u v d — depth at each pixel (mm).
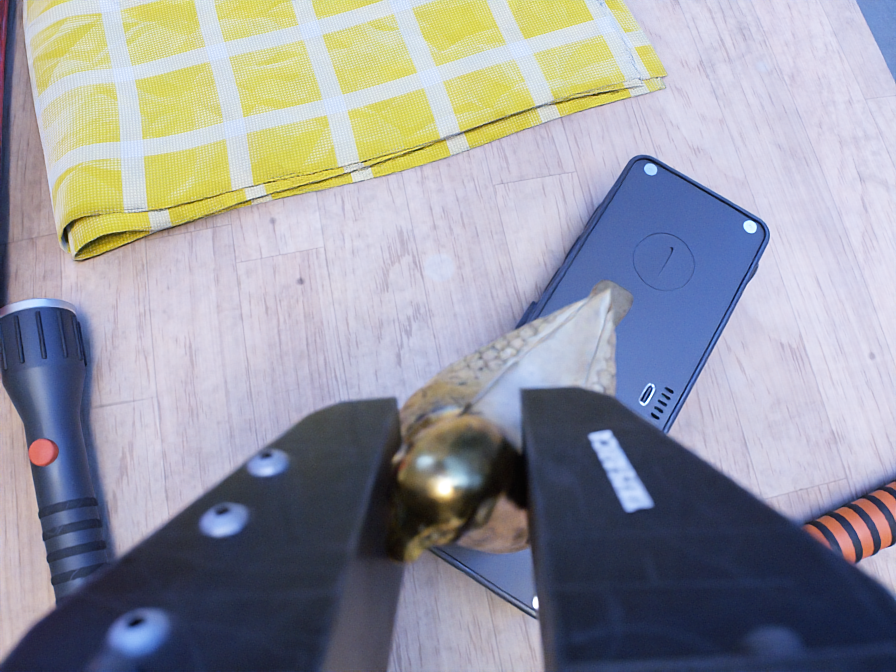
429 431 101
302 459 103
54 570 261
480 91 344
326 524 85
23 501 291
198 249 326
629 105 353
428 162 340
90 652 66
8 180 335
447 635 280
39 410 275
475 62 351
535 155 344
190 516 90
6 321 279
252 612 71
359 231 330
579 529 80
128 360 310
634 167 295
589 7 361
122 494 293
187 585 76
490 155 343
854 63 366
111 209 310
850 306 325
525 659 278
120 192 315
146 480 295
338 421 115
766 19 372
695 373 269
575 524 81
